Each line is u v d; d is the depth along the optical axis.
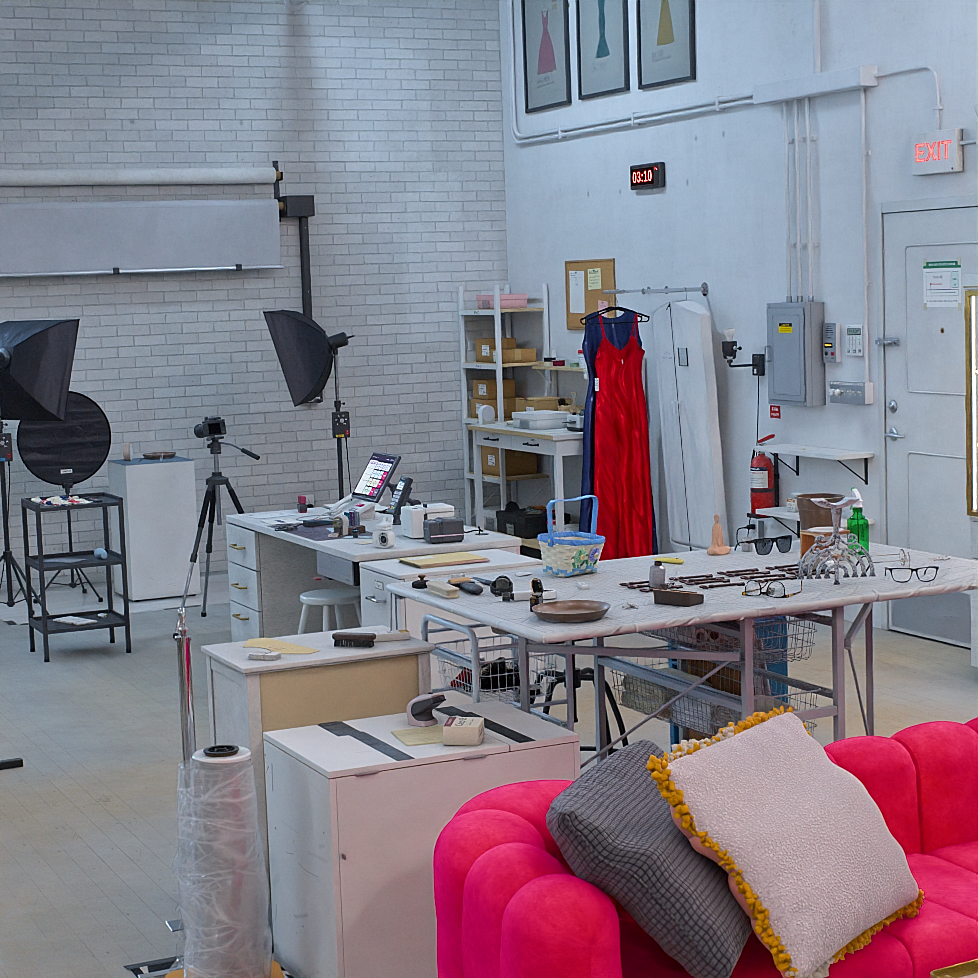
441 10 13.013
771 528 10.660
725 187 10.815
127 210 12.044
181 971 5.073
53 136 11.963
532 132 12.819
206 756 4.874
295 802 4.996
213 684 5.642
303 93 12.640
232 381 12.590
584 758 7.378
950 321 9.140
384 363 13.041
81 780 7.306
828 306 10.019
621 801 4.082
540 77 12.699
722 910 3.841
